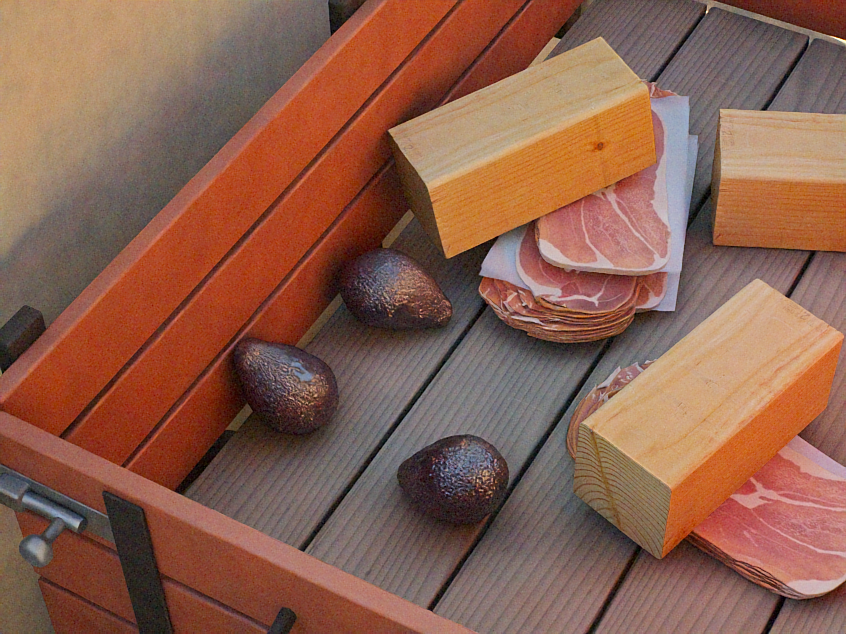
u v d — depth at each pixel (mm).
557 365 1420
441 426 1378
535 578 1274
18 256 1283
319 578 980
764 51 1702
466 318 1460
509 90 1449
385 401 1398
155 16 1332
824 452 1348
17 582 1444
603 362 1421
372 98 1408
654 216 1463
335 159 1379
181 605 1091
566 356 1426
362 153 1420
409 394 1402
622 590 1264
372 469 1349
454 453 1265
